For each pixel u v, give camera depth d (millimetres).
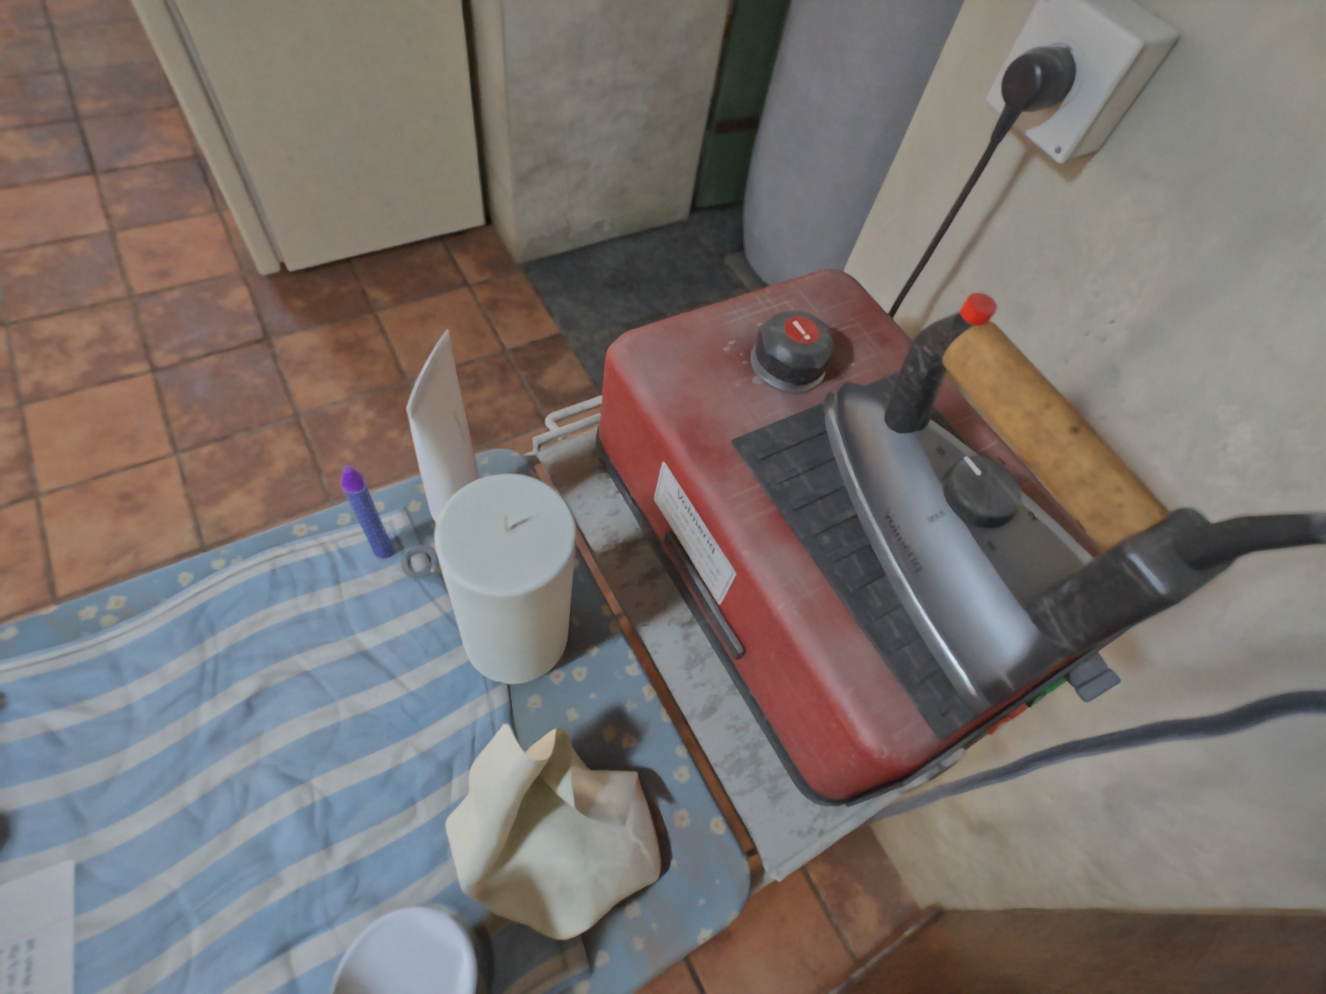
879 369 504
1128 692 672
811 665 388
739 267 2025
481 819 375
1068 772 782
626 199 1927
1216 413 513
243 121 1429
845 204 1659
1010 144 575
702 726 493
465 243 1932
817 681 387
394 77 1506
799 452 452
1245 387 491
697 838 439
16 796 404
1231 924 623
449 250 1915
